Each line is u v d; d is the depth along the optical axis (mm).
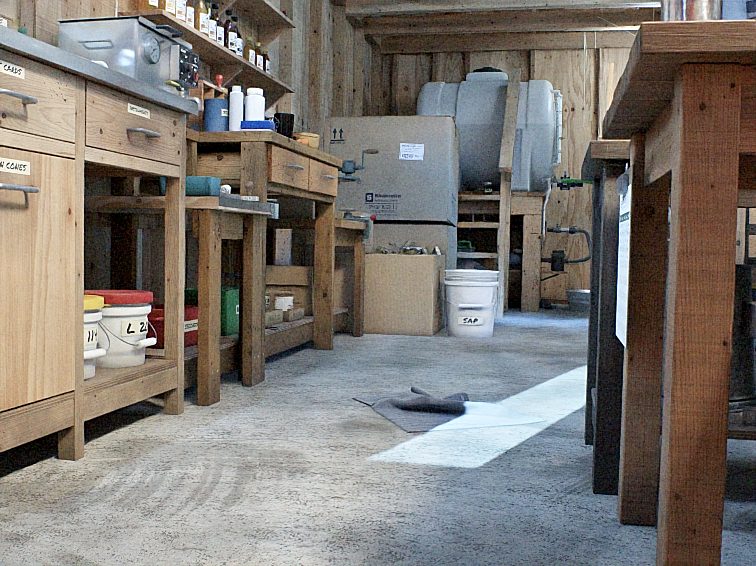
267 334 3157
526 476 1739
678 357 888
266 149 2832
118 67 2461
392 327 4441
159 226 3324
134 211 2716
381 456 1885
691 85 872
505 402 2570
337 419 2275
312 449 1936
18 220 1562
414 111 7506
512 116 5869
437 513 1488
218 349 2473
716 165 871
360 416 2321
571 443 2041
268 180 2847
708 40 830
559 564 1253
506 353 3759
